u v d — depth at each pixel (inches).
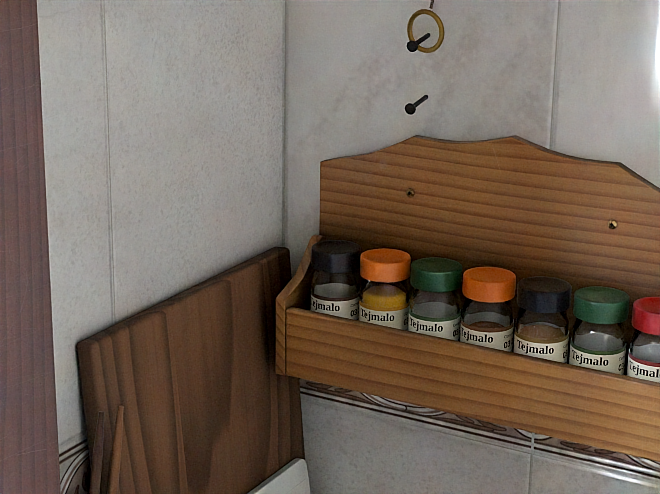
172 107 44.05
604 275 45.24
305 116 49.68
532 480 48.95
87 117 40.47
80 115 40.18
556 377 43.70
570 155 45.18
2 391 33.07
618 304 43.36
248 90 47.75
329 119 49.23
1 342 32.76
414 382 46.30
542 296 44.20
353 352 47.18
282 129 50.13
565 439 44.11
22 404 33.72
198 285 46.49
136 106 42.42
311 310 48.88
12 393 33.36
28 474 34.33
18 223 32.54
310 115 49.57
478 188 46.65
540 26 44.56
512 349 47.57
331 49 48.48
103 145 41.32
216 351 46.89
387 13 47.08
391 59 47.44
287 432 51.30
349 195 49.16
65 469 42.21
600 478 47.63
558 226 45.59
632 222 44.31
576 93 44.55
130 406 43.02
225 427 47.70
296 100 49.69
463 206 47.09
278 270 49.94
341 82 48.62
